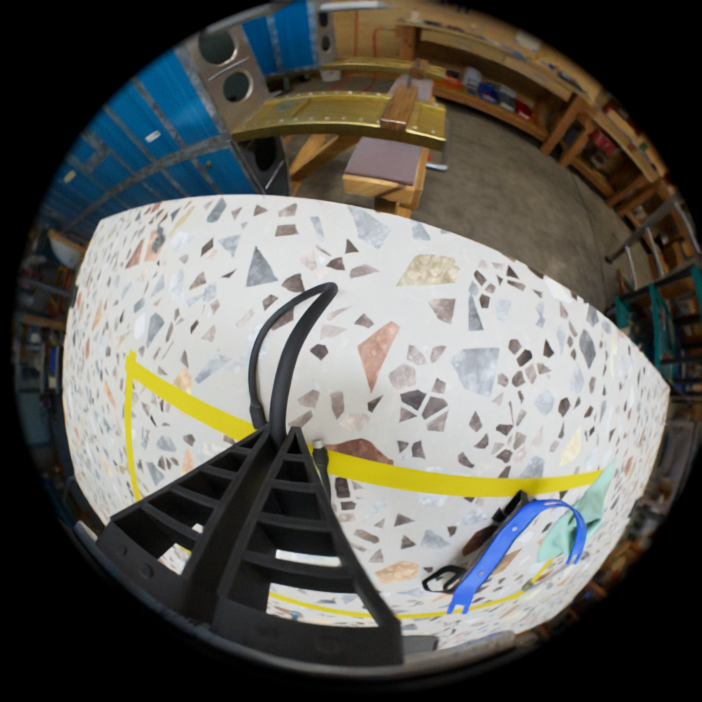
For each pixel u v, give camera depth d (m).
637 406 0.181
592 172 0.861
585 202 1.021
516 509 0.163
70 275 1.050
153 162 0.265
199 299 0.207
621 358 0.193
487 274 0.206
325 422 0.194
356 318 0.203
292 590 0.168
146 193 0.396
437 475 0.187
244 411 0.195
